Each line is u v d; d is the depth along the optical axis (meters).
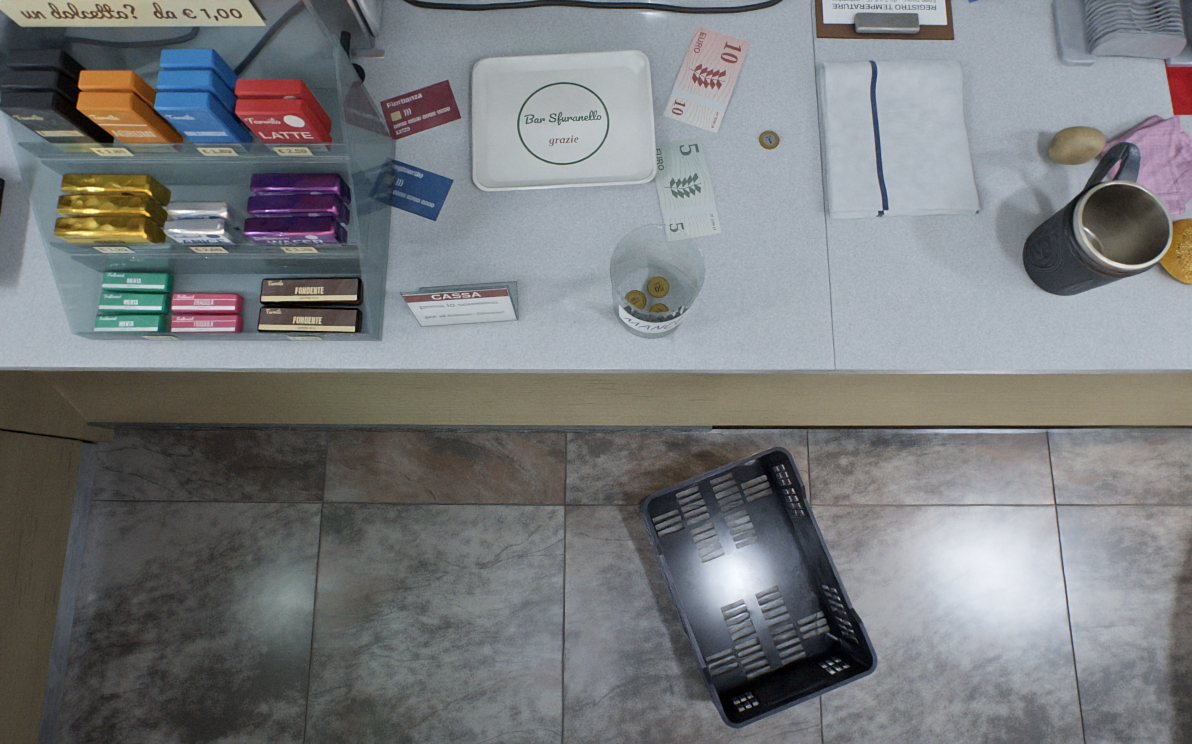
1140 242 0.712
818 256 0.786
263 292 0.765
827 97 0.809
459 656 1.645
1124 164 0.700
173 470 1.741
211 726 1.619
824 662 1.576
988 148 0.810
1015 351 0.761
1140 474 1.713
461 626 1.659
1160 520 1.690
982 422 1.634
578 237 0.793
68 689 1.639
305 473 1.736
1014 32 0.840
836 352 0.763
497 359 0.766
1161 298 0.771
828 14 0.843
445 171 0.812
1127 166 0.698
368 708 1.624
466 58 0.841
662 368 0.762
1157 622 1.643
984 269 0.780
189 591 1.681
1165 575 1.664
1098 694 1.612
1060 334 0.764
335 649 1.651
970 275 0.779
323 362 0.767
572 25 0.849
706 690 1.610
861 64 0.809
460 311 0.742
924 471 1.720
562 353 0.766
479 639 1.652
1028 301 0.772
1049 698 1.612
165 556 1.699
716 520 1.688
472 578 1.681
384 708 1.623
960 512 1.699
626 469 1.730
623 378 1.509
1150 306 0.770
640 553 1.689
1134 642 1.634
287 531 1.708
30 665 1.504
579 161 0.808
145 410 1.633
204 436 1.757
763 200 0.800
